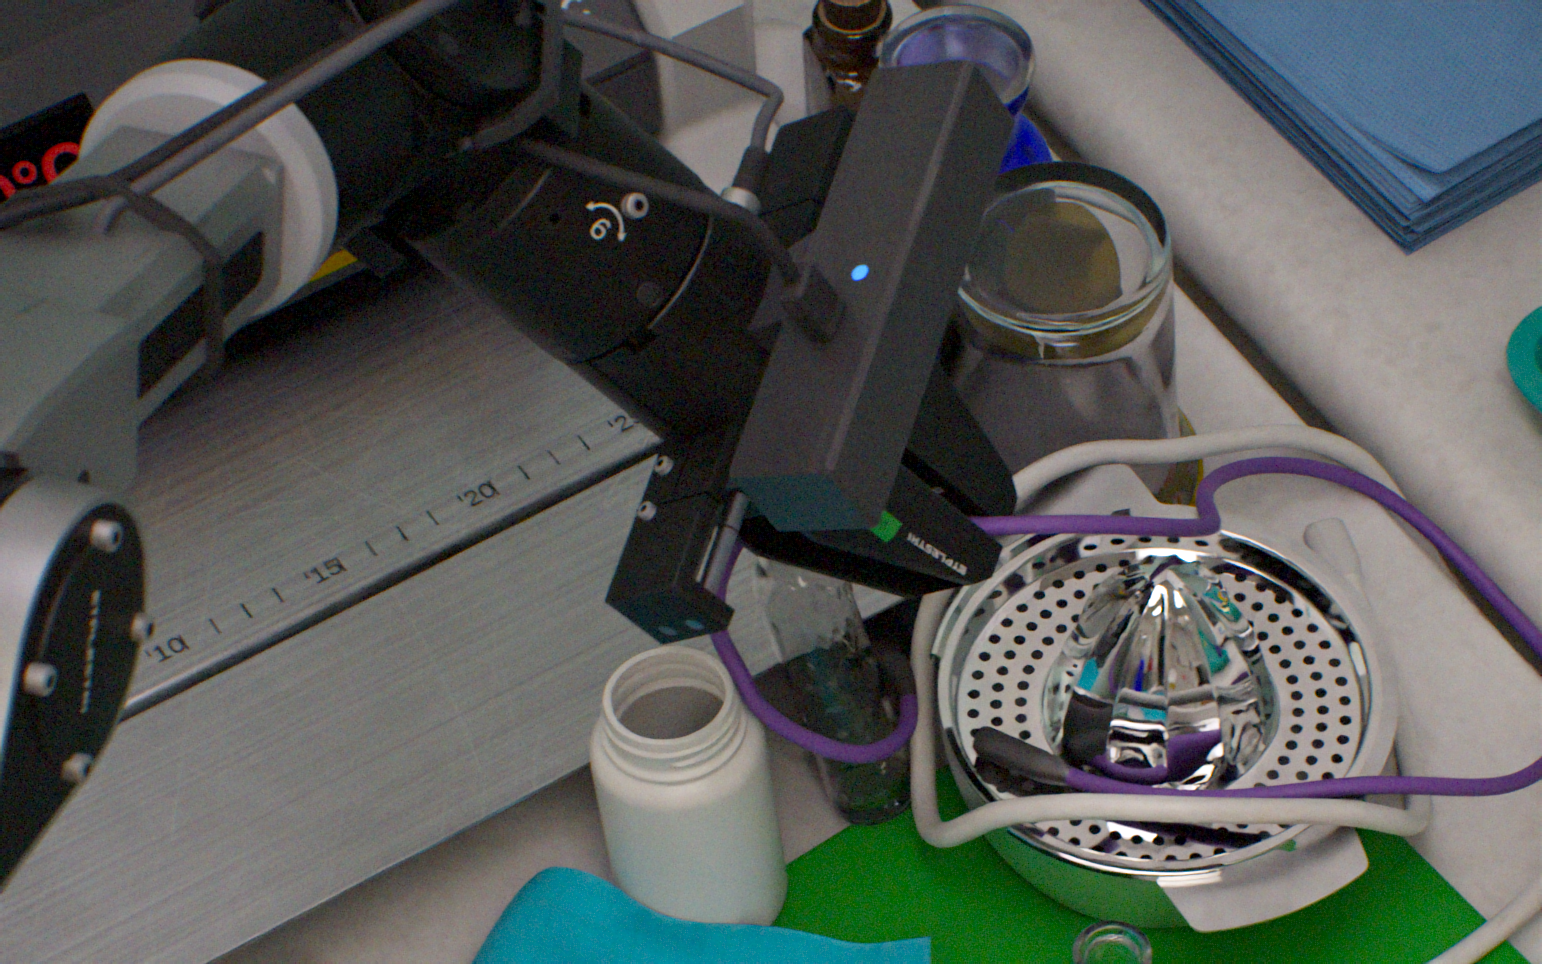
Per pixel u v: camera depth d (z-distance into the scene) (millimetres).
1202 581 1187
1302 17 1416
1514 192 1400
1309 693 1233
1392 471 1355
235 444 1289
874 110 1102
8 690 822
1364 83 1398
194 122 967
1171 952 1233
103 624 855
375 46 945
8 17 1249
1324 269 1385
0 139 1238
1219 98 1429
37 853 1206
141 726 1231
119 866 1203
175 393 1301
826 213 1090
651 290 1082
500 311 1090
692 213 1088
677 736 1230
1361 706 1230
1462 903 1241
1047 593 1255
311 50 990
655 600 1096
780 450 1053
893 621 1302
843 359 1059
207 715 1232
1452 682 1291
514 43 1051
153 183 927
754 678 1238
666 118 1330
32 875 1202
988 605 1247
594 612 1251
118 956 1186
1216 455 1307
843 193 1091
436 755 1223
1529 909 1232
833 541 1130
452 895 1254
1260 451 1343
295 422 1294
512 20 1055
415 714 1231
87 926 1192
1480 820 1262
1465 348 1365
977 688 1236
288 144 965
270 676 1240
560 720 1229
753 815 1199
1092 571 1260
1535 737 1279
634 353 1093
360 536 1268
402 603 1254
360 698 1235
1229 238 1397
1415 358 1363
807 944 1231
